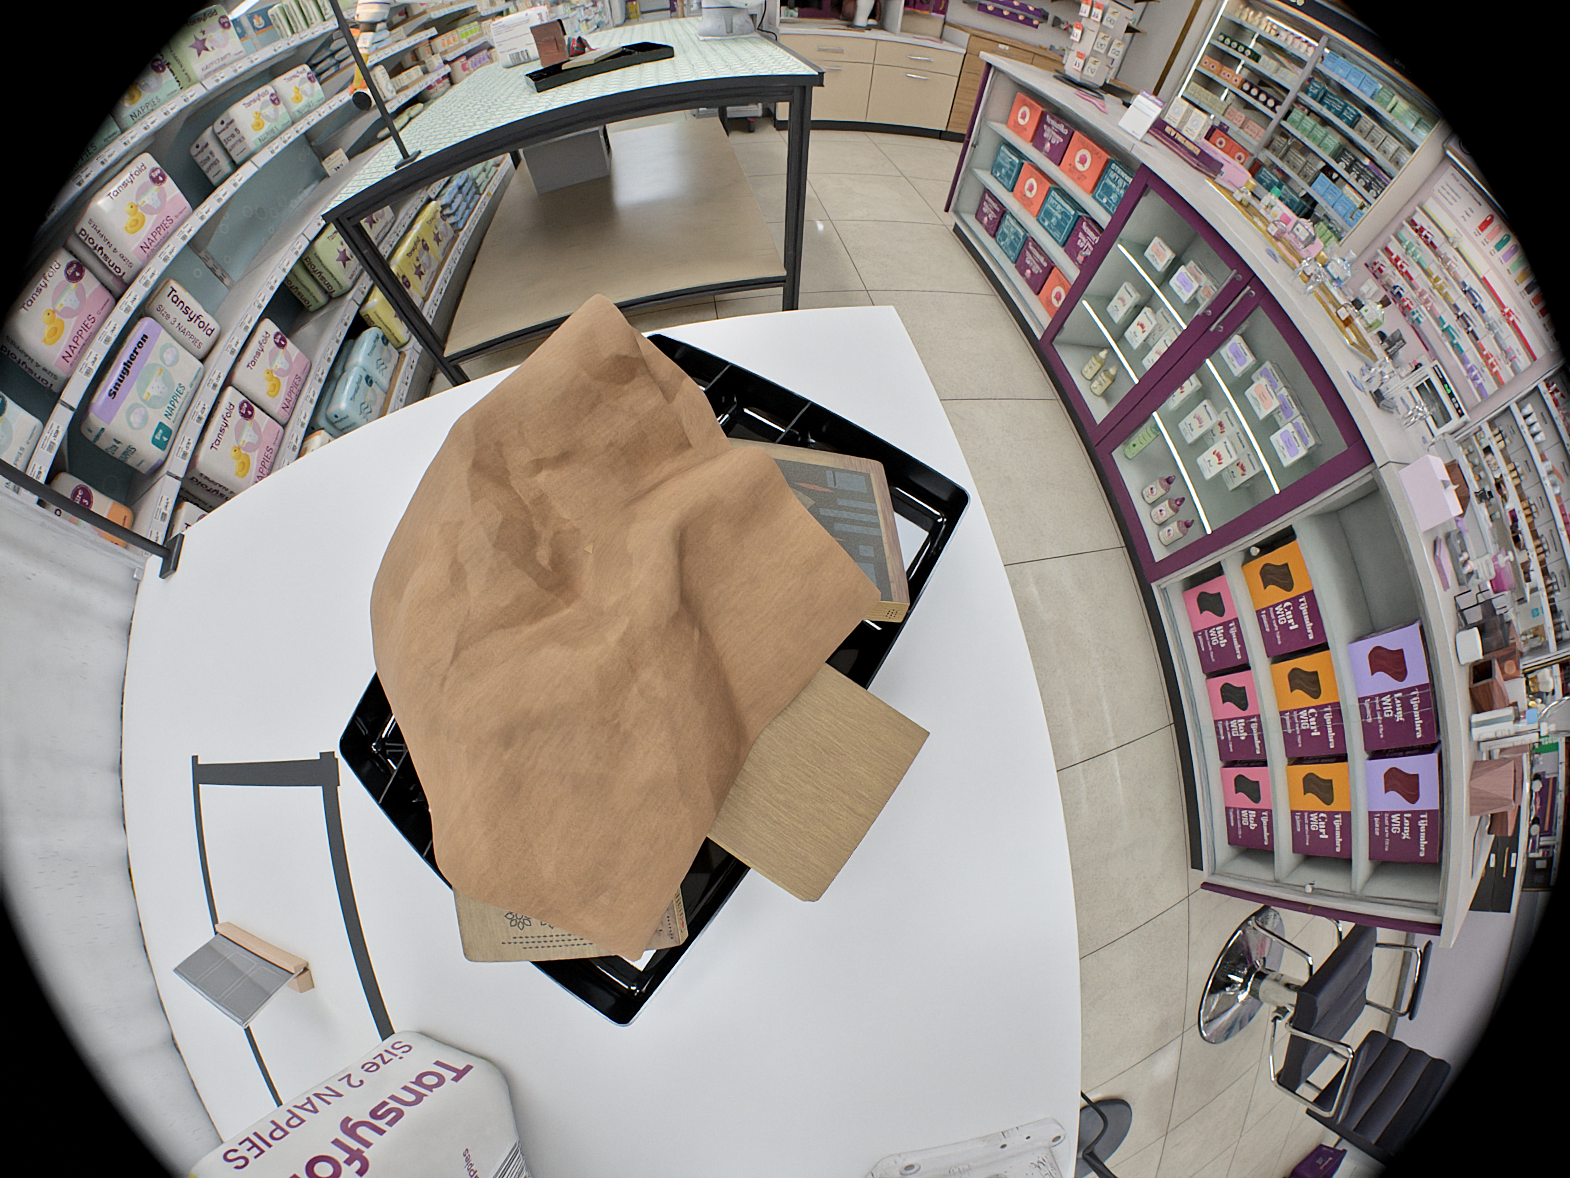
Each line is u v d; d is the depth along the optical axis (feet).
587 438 0.640
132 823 0.654
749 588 0.686
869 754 0.728
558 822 0.489
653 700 0.566
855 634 0.977
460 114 2.213
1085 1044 2.707
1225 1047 2.390
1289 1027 1.450
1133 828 3.351
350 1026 0.634
